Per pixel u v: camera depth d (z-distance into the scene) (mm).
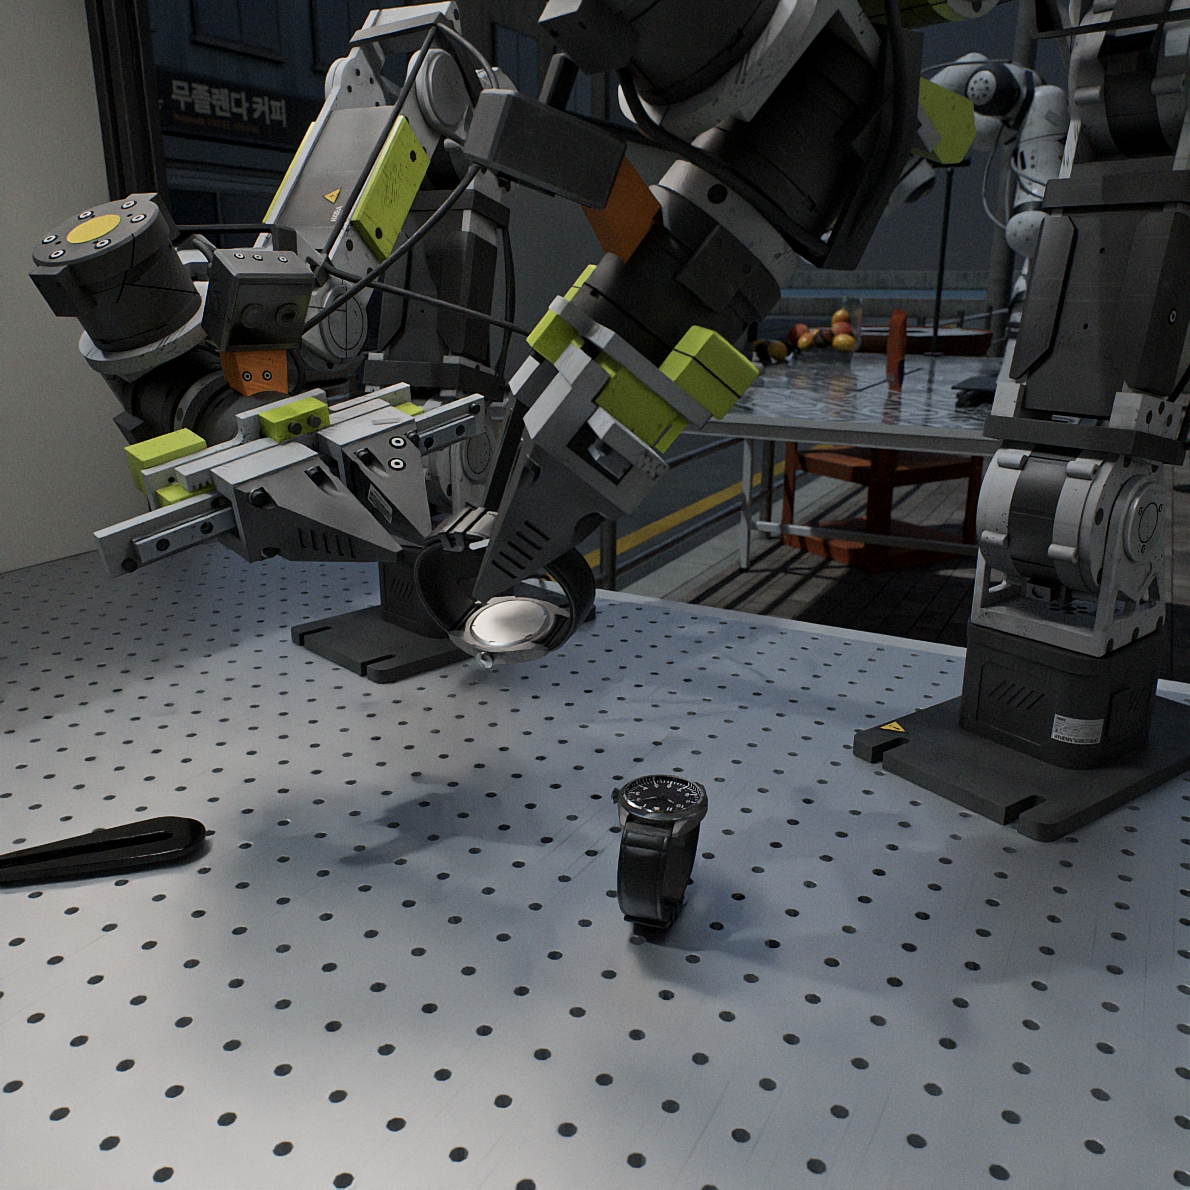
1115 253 522
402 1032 385
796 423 2110
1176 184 497
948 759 579
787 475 4640
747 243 350
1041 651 564
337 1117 346
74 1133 339
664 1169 326
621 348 314
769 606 3841
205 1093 356
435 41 662
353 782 578
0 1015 393
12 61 917
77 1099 353
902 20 376
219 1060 371
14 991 406
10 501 971
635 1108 350
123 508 1078
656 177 3152
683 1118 345
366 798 556
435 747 616
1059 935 441
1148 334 508
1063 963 424
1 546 969
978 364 3381
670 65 313
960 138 379
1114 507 528
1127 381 515
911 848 508
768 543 4744
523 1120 345
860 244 365
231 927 446
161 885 477
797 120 341
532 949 432
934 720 629
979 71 2253
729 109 317
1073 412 539
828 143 344
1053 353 546
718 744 621
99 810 544
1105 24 487
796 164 344
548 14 301
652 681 717
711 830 525
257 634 810
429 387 797
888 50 330
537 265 2628
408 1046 378
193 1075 364
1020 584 587
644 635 808
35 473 988
